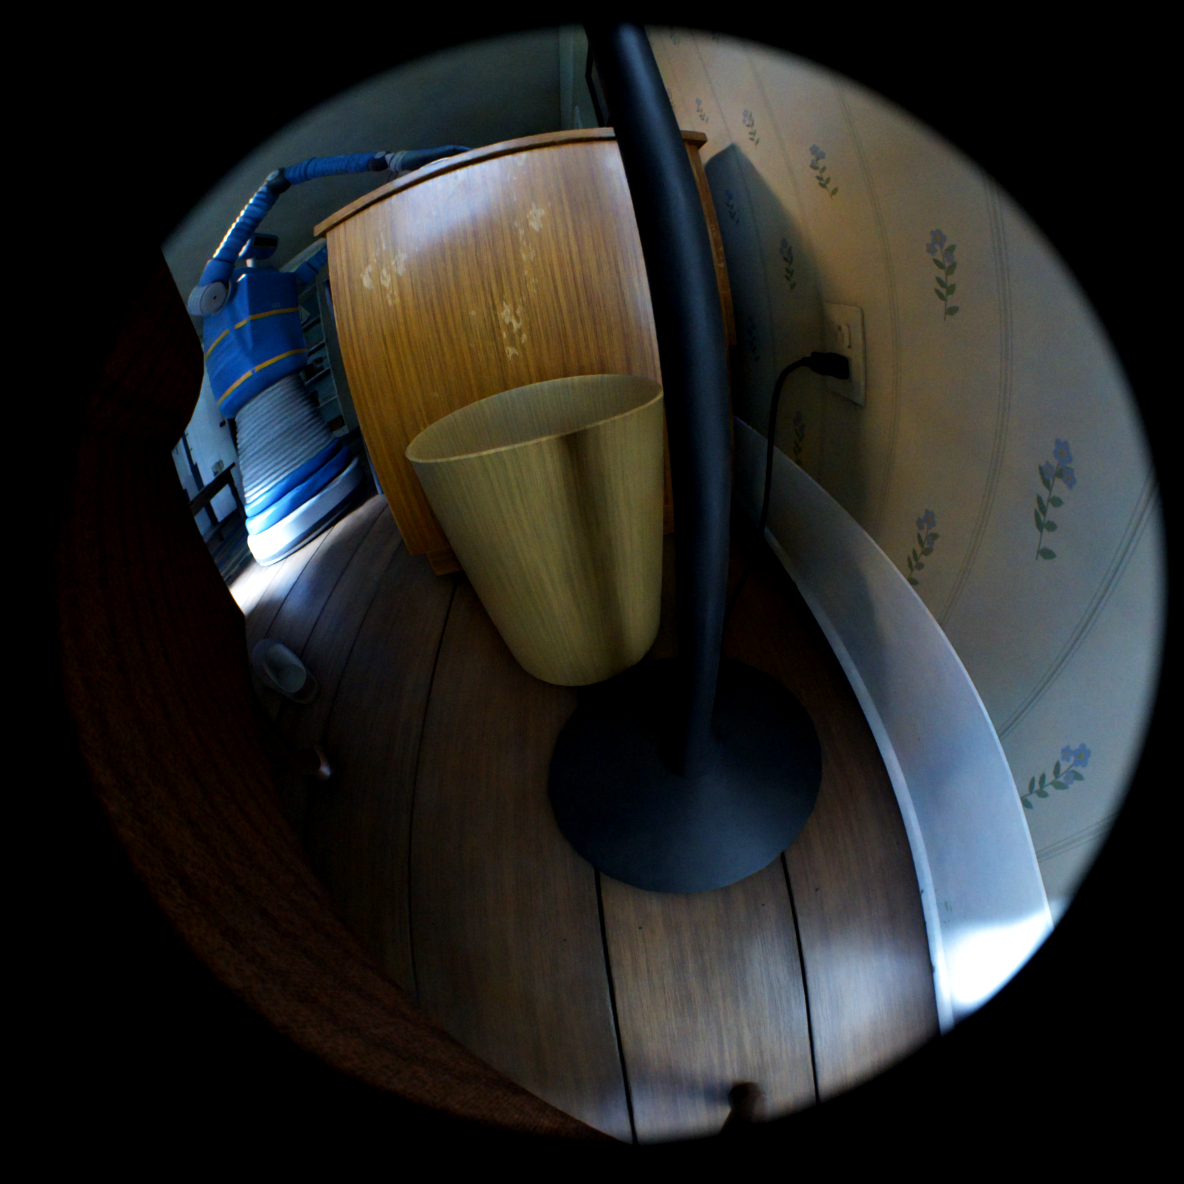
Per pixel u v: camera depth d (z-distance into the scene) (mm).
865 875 205
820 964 140
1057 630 84
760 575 562
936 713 225
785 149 123
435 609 609
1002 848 76
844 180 103
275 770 357
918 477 241
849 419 328
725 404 131
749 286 418
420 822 328
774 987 135
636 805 301
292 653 501
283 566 890
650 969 187
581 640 396
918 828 208
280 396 749
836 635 432
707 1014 127
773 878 243
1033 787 74
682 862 259
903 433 244
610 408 434
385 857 285
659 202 74
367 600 661
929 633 249
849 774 304
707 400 127
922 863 173
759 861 250
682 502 161
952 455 185
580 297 401
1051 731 73
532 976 184
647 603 422
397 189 199
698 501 156
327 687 495
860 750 321
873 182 77
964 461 172
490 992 160
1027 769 88
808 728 345
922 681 253
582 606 364
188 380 95
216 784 58
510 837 318
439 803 349
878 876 197
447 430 396
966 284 76
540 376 473
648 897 255
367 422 467
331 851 274
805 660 432
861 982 96
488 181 240
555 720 427
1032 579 113
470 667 504
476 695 467
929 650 246
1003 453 122
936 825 180
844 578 400
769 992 132
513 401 441
